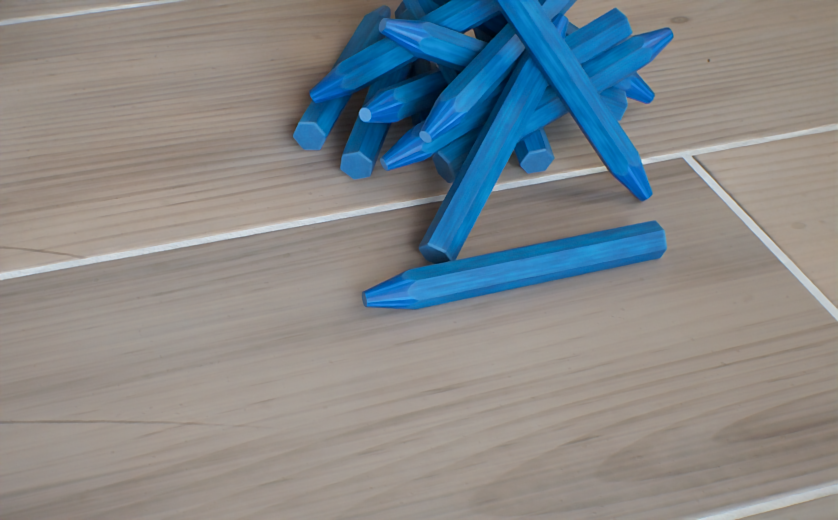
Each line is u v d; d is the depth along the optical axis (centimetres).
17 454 56.2
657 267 65.9
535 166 70.8
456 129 68.5
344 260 65.7
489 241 67.0
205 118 73.9
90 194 68.8
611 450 57.3
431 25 68.8
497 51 68.5
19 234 66.4
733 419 58.8
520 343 61.8
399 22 68.1
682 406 59.2
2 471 55.5
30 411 57.9
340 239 66.8
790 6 84.3
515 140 67.2
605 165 69.1
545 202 69.4
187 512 54.2
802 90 77.6
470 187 65.6
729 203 69.9
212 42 79.4
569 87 67.4
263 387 59.3
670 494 55.6
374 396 59.1
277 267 65.1
